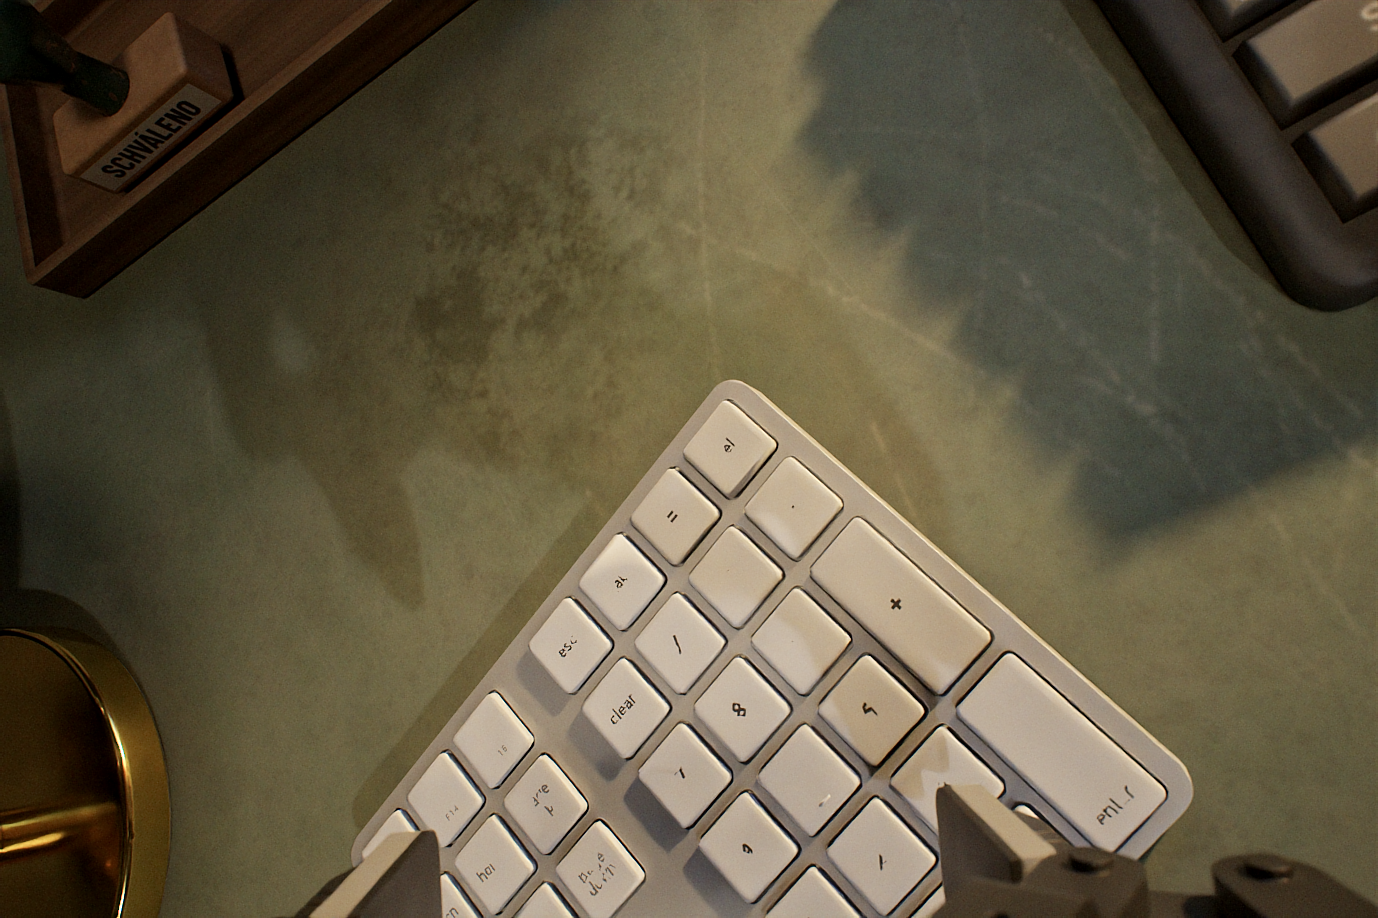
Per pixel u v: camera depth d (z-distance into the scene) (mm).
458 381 244
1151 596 172
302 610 255
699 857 192
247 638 262
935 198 199
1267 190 160
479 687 217
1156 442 175
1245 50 159
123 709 265
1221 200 176
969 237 195
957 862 146
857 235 205
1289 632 162
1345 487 162
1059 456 181
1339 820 156
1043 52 194
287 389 269
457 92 258
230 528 271
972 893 96
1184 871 164
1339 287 156
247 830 252
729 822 189
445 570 238
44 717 271
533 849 207
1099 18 190
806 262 209
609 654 208
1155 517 173
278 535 263
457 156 255
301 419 265
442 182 256
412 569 242
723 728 192
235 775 257
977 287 192
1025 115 193
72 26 326
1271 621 164
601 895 198
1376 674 156
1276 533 165
